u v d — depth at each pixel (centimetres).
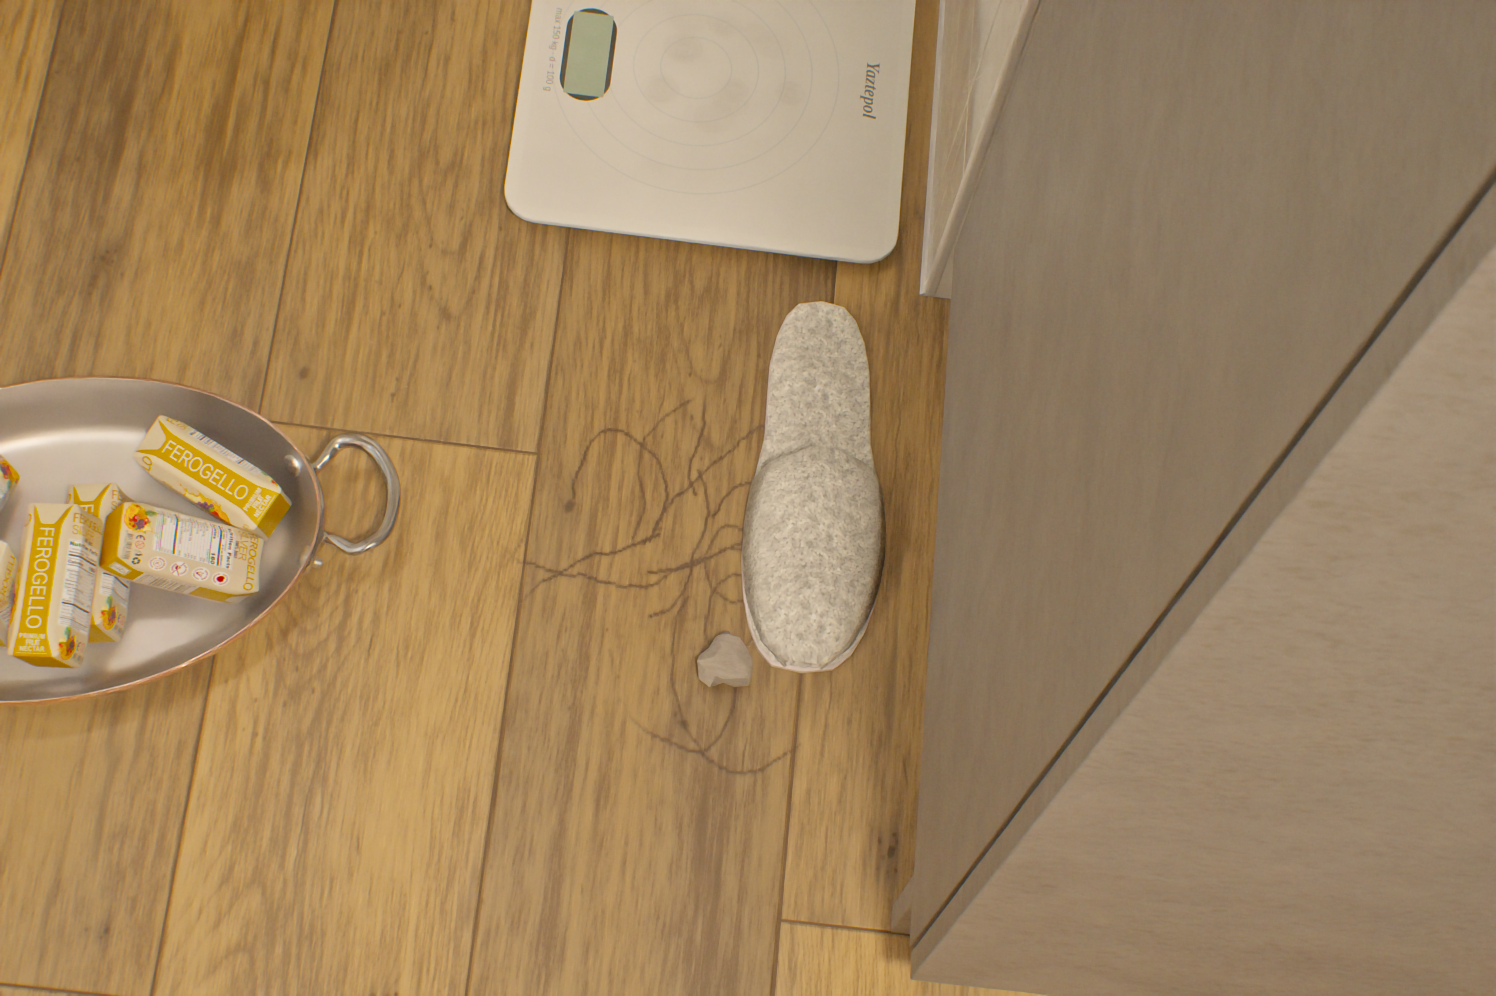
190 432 162.0
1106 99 116.0
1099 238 113.6
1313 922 125.5
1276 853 114.0
